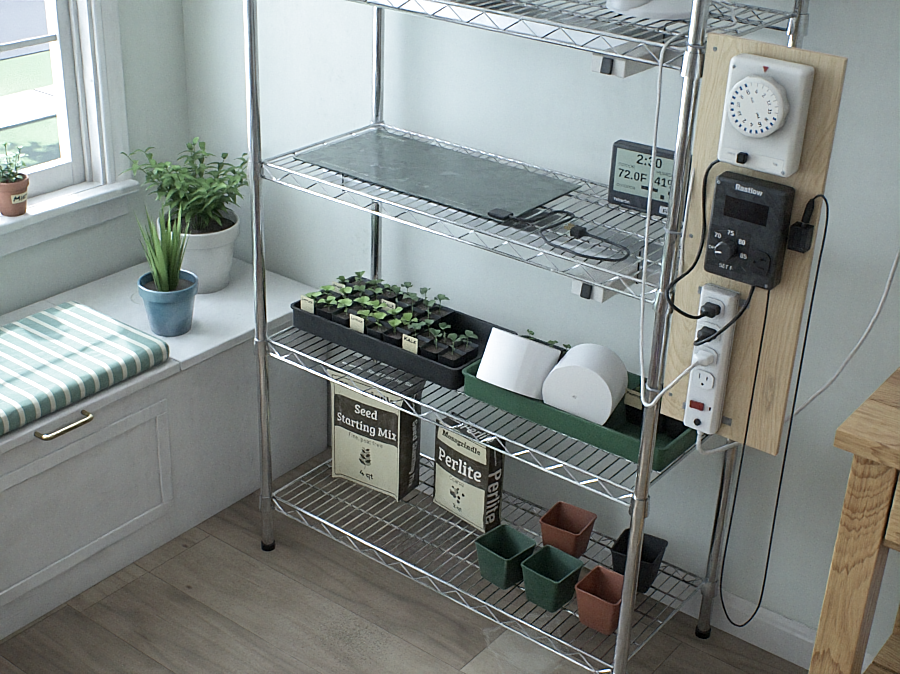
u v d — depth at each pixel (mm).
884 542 1750
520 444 2284
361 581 2753
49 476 2515
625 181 2272
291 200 3028
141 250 3159
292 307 2639
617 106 2398
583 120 2454
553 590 2423
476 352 2495
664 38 1970
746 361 1925
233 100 3034
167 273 2758
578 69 2423
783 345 1878
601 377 2258
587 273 2063
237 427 2926
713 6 2214
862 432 1685
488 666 2526
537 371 2318
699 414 1973
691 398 1972
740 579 2595
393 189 2332
